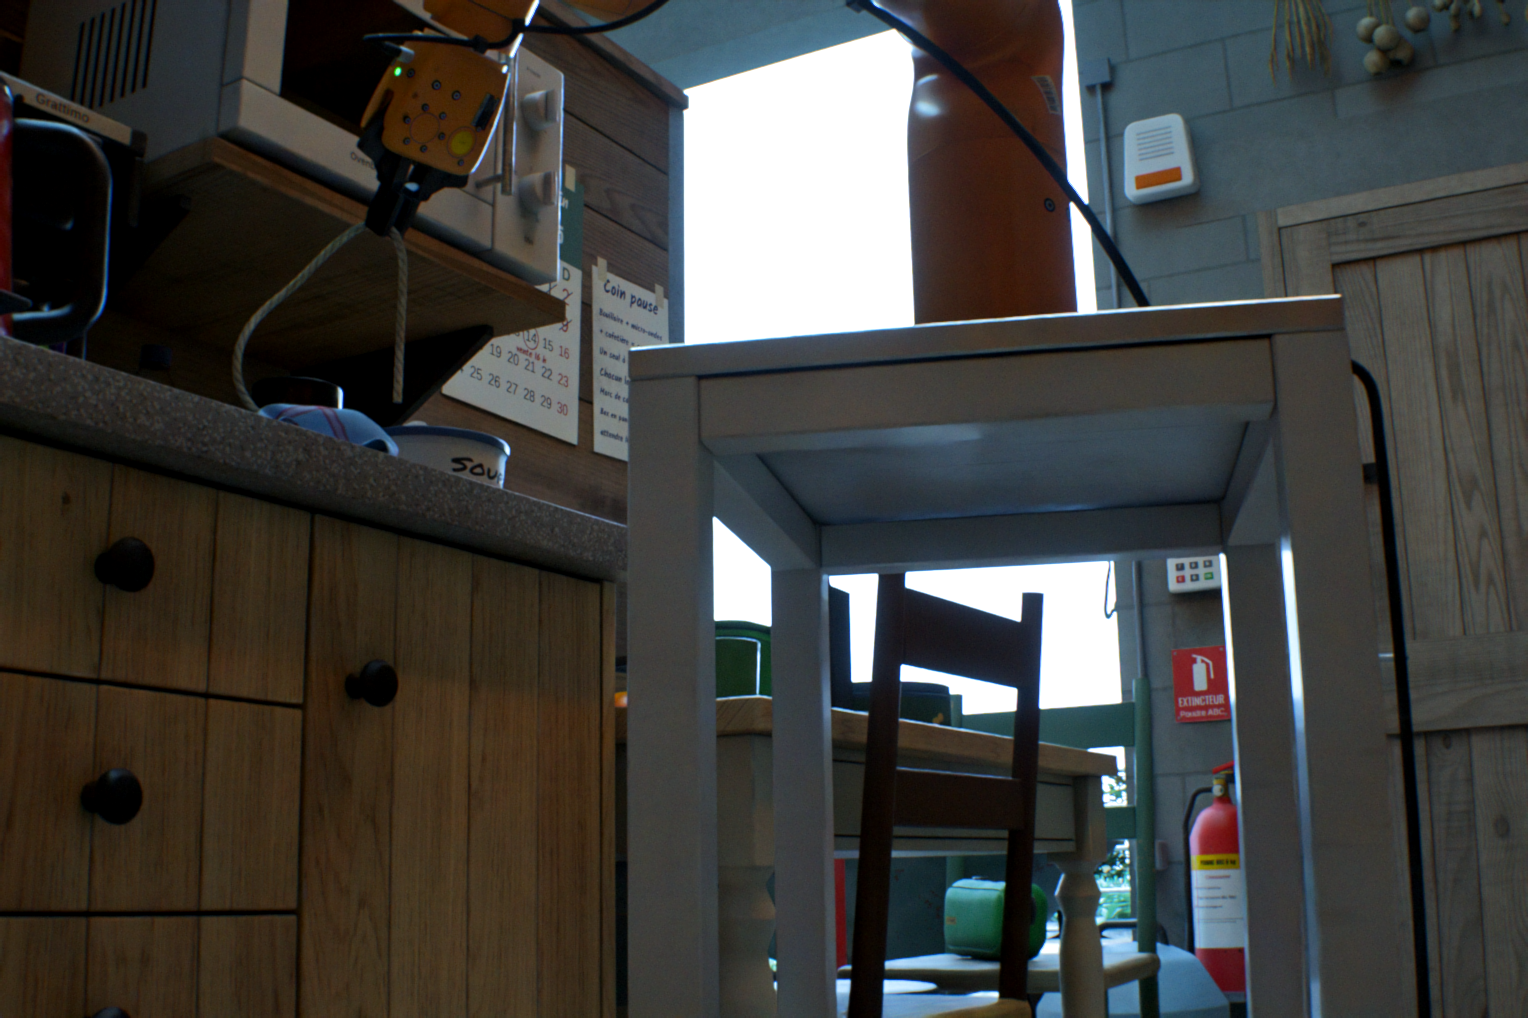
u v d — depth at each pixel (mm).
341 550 1156
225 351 1813
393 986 1142
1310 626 670
